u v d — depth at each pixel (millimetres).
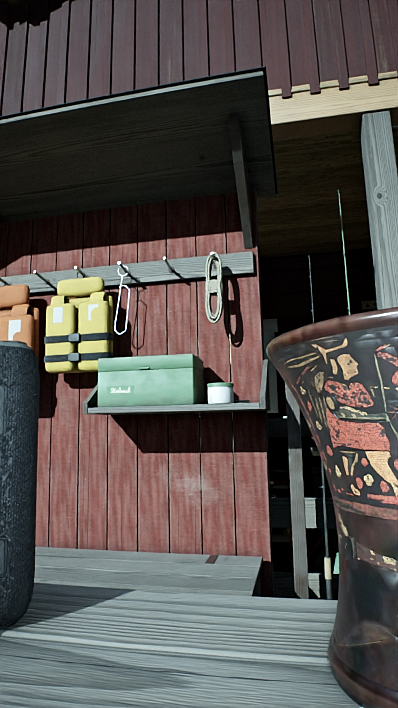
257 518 1732
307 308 4164
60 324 1910
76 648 270
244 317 1867
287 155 2659
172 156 1831
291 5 2225
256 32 2228
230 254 1898
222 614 317
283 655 257
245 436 1791
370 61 2074
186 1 2364
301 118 2114
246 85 1503
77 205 2148
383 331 189
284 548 3397
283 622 301
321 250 4160
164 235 2002
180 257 1969
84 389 1970
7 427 308
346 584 232
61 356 1886
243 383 1825
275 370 4120
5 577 294
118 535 1837
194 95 1545
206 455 1812
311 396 234
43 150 1801
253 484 1755
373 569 214
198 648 268
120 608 331
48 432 1975
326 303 4133
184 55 2311
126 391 1671
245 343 1849
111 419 1922
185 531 1783
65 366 1880
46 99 2459
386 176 1995
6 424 308
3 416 308
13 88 2523
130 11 2418
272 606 329
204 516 1776
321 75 2129
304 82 2142
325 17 2174
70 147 1785
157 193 2058
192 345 1896
